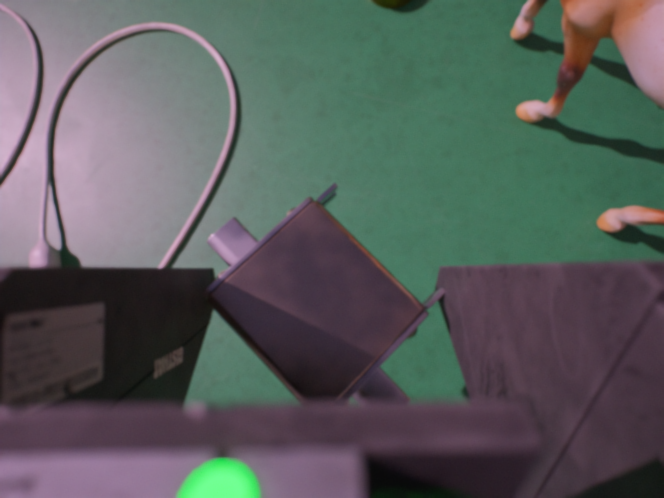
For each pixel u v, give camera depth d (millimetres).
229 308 121
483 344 102
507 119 240
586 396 61
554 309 70
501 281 91
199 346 124
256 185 252
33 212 268
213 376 236
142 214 258
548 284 72
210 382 235
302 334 120
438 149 242
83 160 269
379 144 247
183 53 274
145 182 261
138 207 259
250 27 271
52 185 269
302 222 127
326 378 118
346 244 127
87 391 66
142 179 262
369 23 261
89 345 66
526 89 241
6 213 270
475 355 107
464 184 236
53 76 283
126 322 79
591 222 225
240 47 269
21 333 52
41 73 285
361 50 258
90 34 285
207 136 261
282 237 126
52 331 57
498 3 252
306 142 253
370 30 260
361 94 253
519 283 82
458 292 120
